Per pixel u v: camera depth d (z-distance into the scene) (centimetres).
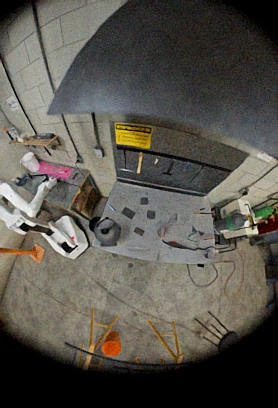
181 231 88.0
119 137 81.8
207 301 72.2
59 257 123.2
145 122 68.0
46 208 178.7
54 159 137.7
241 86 11.1
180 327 51.4
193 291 89.2
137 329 56.5
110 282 107.4
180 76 14.2
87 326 54.9
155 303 84.6
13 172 111.8
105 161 113.8
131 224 94.3
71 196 109.5
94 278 109.5
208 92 14.0
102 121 74.3
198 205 105.4
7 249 68.6
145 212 102.4
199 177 95.5
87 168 134.6
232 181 87.1
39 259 112.5
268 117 10.9
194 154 76.1
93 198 182.5
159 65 14.1
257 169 62.5
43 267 105.9
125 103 18.1
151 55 13.5
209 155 71.9
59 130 89.3
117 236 67.7
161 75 14.9
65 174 130.3
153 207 105.9
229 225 74.8
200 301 75.2
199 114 16.0
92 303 82.4
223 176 84.1
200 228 88.0
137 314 73.8
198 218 95.3
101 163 118.5
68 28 21.6
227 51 8.7
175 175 102.8
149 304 84.1
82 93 18.6
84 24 21.0
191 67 12.9
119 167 114.3
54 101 20.2
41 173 130.8
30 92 55.6
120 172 121.5
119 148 91.2
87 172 133.3
